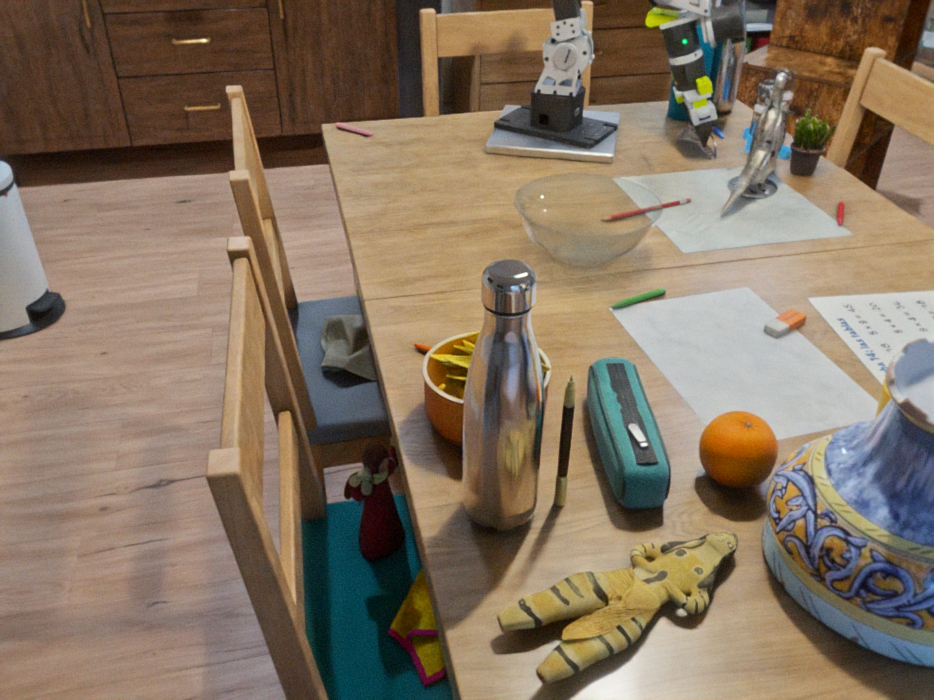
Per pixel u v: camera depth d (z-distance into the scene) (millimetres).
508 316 674
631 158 1572
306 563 1127
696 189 1455
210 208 3125
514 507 772
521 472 751
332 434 1365
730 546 760
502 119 1664
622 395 886
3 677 1514
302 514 1181
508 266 674
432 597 760
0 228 2281
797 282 1196
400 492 1911
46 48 2987
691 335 1081
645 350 1052
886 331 1091
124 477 1942
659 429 861
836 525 688
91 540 1784
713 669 680
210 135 3282
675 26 1467
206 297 2602
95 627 1604
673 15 1476
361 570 1113
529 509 787
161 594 1669
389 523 1120
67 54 3013
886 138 3162
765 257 1259
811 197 1436
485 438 730
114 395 2194
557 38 1523
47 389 2212
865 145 2938
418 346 1043
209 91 3192
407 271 1211
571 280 1195
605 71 3484
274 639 757
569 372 1012
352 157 1563
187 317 2507
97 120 3157
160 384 2235
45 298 2468
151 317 2505
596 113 1726
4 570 1715
